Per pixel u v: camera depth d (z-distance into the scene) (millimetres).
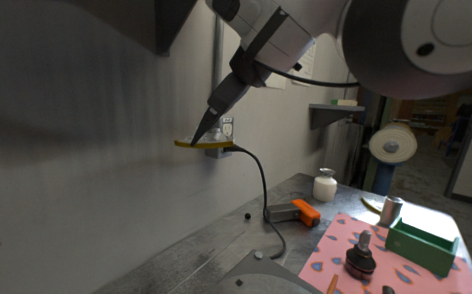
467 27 95
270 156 772
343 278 388
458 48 101
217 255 430
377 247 480
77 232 315
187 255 425
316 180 713
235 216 582
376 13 113
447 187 2778
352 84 167
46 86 254
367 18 118
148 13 329
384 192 1339
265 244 472
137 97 344
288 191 768
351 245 481
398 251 458
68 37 261
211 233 501
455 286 384
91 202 321
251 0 196
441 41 101
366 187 2105
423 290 374
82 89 283
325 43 983
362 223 576
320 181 698
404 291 369
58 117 269
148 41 338
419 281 393
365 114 1714
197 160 483
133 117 346
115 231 362
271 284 259
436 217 638
